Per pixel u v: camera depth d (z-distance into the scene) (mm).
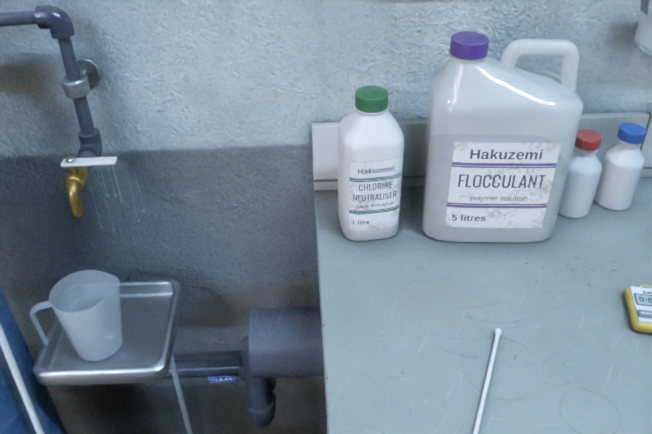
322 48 913
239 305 1212
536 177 851
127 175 1027
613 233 936
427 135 882
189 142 995
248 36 897
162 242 1112
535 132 810
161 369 917
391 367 743
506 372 732
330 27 895
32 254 1116
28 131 970
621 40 923
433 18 893
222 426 1440
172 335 975
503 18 897
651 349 754
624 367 733
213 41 899
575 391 708
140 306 1053
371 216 906
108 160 844
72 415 1395
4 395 901
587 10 894
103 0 857
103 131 977
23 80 920
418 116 986
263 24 888
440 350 762
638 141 919
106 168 1017
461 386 718
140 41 894
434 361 748
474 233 912
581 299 826
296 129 990
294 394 1381
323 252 915
